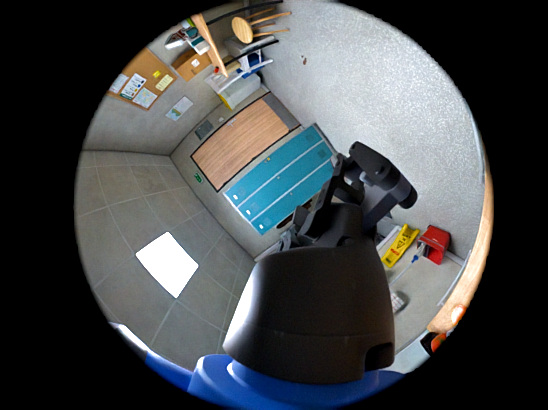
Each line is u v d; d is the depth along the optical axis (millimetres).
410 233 1188
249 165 2373
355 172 92
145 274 695
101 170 510
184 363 348
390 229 1822
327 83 965
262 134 2266
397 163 971
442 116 284
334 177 86
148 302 546
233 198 1940
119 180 791
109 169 642
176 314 706
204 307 1039
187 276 1140
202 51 483
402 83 387
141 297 514
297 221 158
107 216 524
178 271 1075
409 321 544
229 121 2141
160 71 535
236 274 1958
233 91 1623
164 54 371
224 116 2102
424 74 197
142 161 1307
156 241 1029
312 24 374
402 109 549
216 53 566
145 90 581
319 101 1322
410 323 519
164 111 1138
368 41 287
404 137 709
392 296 853
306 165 1928
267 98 2096
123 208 764
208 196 2422
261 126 2228
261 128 2237
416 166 759
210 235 2070
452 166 394
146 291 599
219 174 2355
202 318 906
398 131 727
